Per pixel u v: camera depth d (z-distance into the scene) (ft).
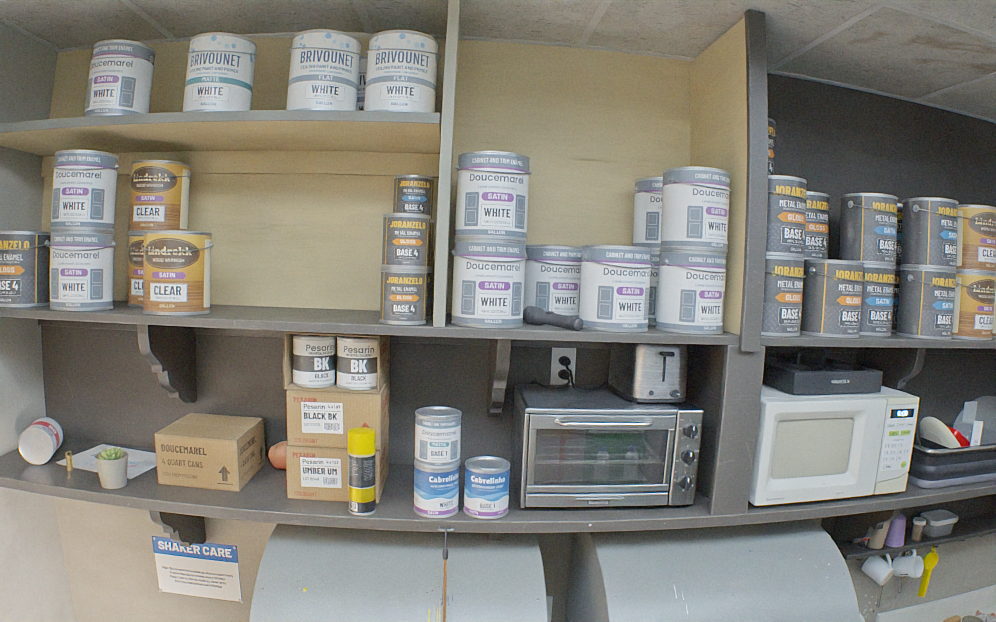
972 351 6.041
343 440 4.625
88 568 5.534
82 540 5.510
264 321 4.229
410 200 5.074
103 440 5.464
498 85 5.520
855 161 5.830
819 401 4.623
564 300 4.989
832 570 4.506
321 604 4.099
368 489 4.422
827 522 6.093
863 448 4.690
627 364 4.927
